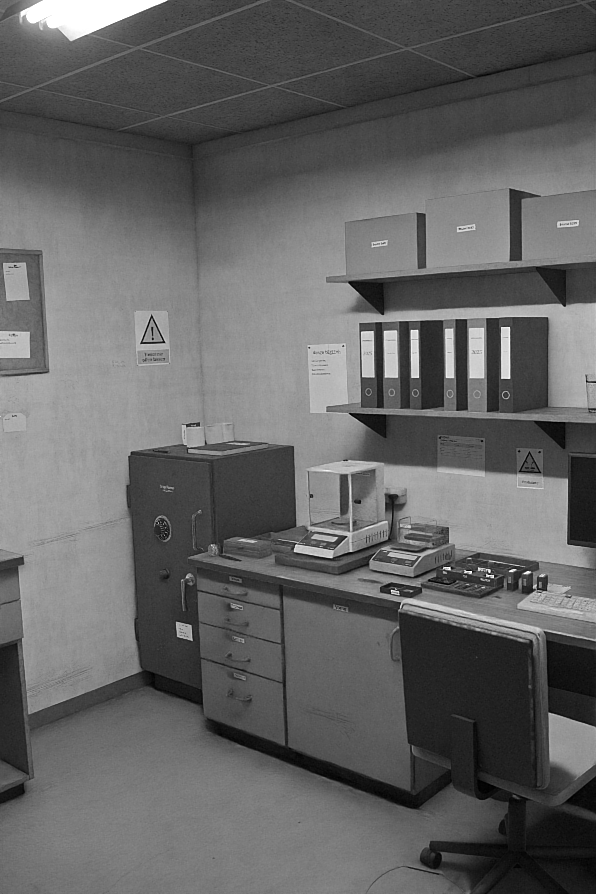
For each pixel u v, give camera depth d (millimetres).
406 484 3564
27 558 3587
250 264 3978
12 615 2962
